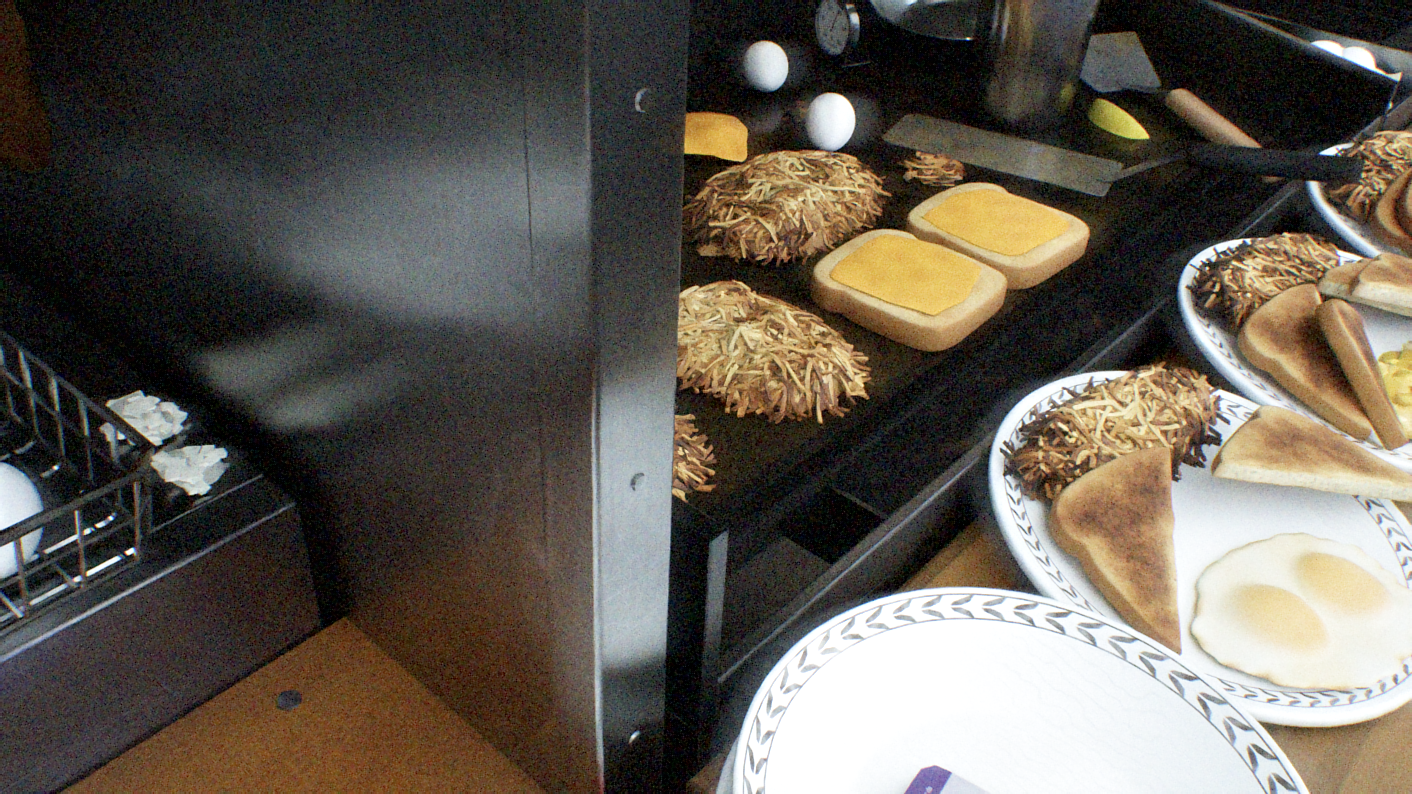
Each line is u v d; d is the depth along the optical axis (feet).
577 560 1.405
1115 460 2.186
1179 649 1.934
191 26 1.513
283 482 1.972
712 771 1.835
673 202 1.197
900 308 2.592
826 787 1.699
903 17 4.247
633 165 1.126
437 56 1.193
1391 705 1.947
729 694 1.836
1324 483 2.206
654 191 1.166
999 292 2.674
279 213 1.570
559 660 1.545
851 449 2.396
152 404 2.012
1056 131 3.586
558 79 1.064
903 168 3.325
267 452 1.963
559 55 1.050
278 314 1.706
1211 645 2.002
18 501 1.659
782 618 1.903
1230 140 3.459
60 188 2.085
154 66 1.632
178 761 1.806
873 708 1.812
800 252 2.857
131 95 1.723
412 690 1.933
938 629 1.887
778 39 4.082
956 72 3.947
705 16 3.718
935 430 2.486
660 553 1.477
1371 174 3.243
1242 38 3.952
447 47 1.175
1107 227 3.092
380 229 1.412
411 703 1.912
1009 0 3.343
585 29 1.015
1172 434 2.308
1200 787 1.711
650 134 1.126
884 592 2.171
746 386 2.358
